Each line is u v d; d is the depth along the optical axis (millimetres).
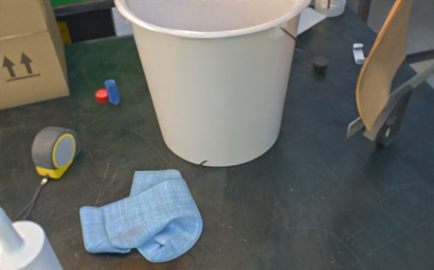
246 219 650
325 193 682
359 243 615
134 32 619
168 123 700
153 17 732
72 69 953
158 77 631
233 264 596
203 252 611
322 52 974
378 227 633
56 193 697
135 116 831
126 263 601
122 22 2987
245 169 724
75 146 746
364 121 625
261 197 680
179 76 602
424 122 795
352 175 707
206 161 720
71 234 639
